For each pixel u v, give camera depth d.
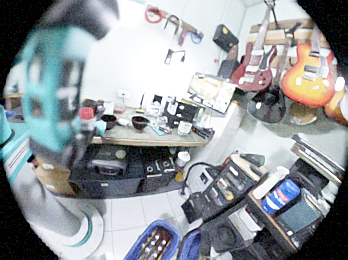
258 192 0.380
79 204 0.499
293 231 0.145
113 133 0.469
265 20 0.342
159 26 0.648
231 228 0.463
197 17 0.685
